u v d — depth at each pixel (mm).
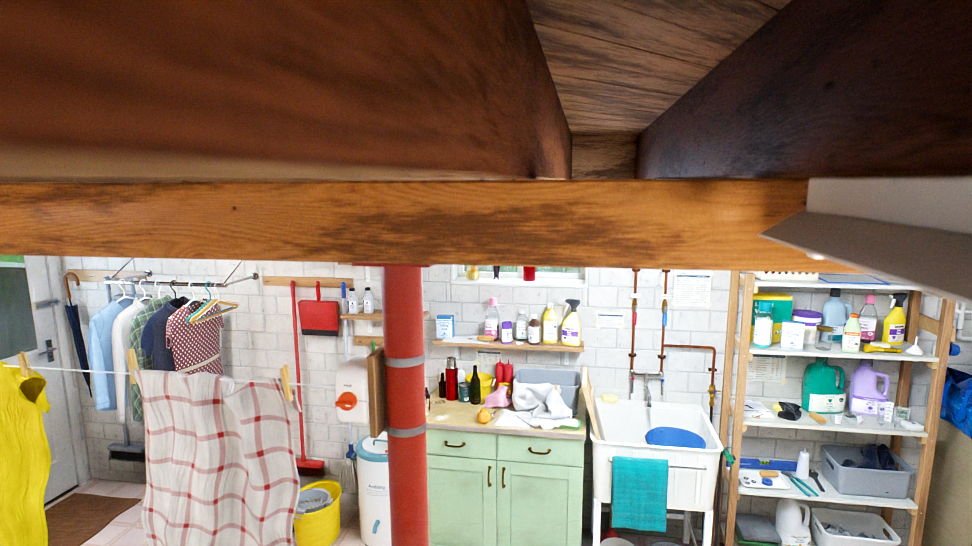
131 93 112
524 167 817
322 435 3662
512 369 3265
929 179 434
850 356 2701
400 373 1023
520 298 3264
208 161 137
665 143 2015
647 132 2637
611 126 2652
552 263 904
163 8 120
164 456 1194
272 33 161
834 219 574
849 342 2715
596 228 882
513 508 2931
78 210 1046
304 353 3580
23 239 1079
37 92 93
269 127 161
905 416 2826
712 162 1249
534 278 3287
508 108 638
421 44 304
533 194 891
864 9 573
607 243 883
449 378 3163
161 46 120
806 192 820
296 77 175
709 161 1280
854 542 2889
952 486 2768
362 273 3414
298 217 969
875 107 546
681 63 1219
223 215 994
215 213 996
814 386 2908
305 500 3352
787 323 2769
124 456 3897
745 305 2750
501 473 2899
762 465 3123
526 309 3269
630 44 1046
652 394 3226
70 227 1055
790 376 3075
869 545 2879
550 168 1394
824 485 2958
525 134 818
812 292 2980
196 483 1158
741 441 3181
